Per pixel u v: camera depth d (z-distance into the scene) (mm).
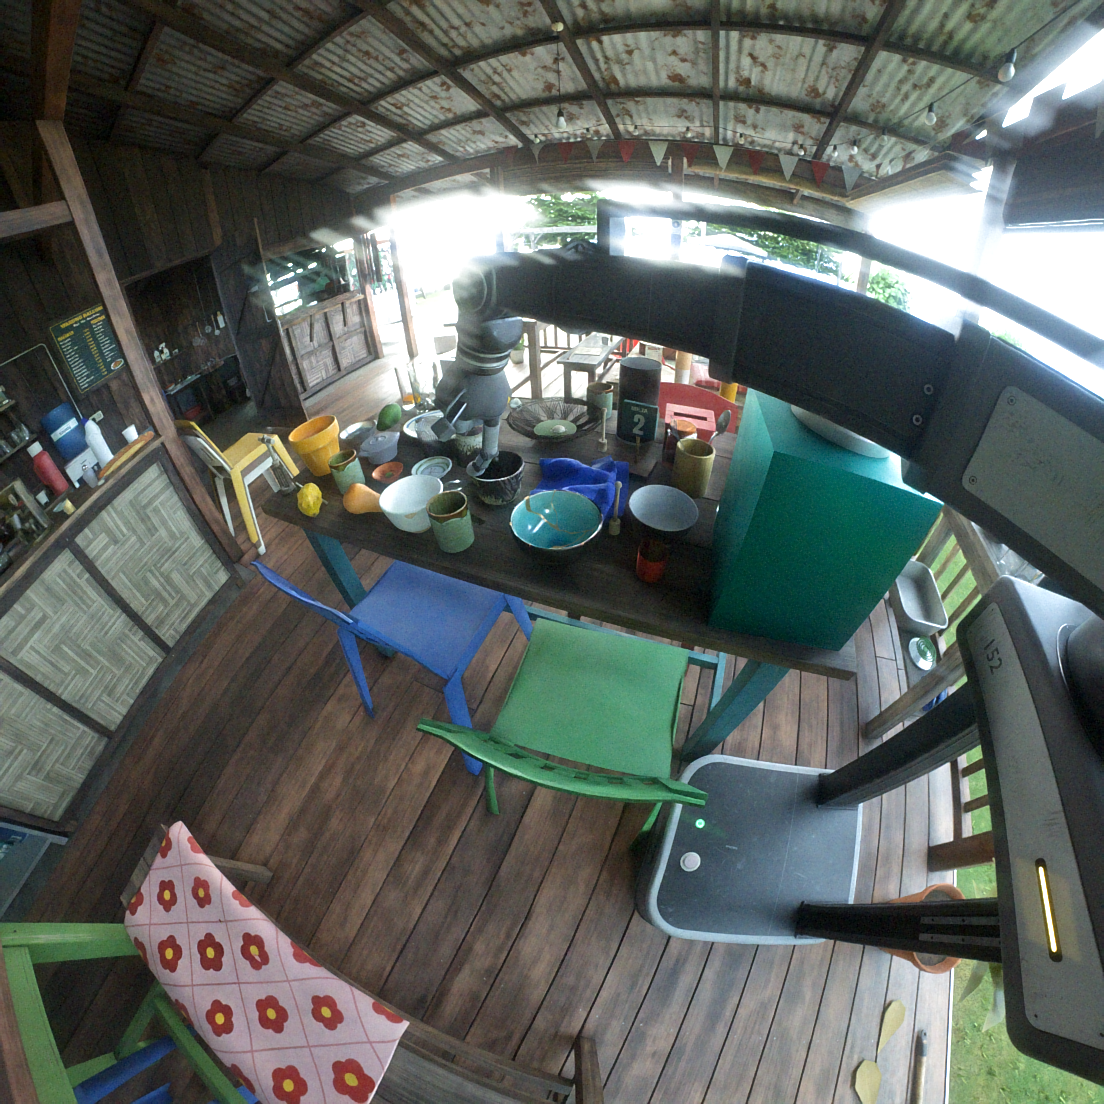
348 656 1004
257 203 1888
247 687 1222
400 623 958
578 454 902
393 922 694
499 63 1077
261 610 1517
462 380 385
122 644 925
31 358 749
